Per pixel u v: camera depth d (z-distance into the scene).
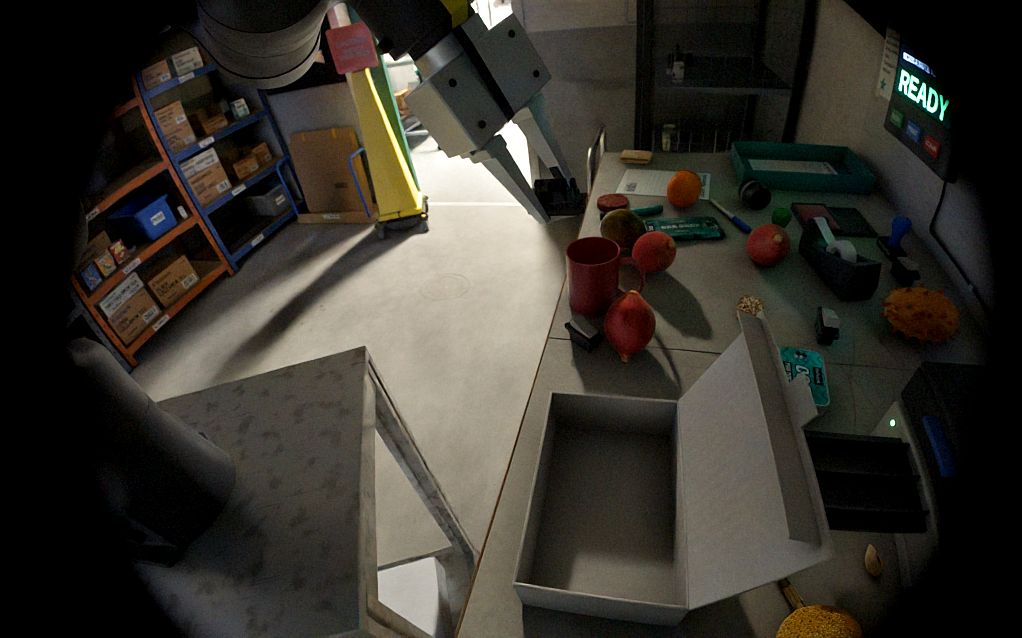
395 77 5.056
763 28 1.860
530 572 0.375
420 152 4.221
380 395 0.641
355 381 0.566
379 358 1.940
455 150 0.341
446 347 1.946
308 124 2.901
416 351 1.948
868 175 0.847
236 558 0.387
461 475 1.440
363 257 2.687
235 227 3.096
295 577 0.371
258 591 0.361
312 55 0.322
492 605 0.359
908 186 0.743
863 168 0.870
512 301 2.156
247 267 2.804
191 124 2.440
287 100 2.802
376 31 0.283
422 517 1.337
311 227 3.157
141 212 2.071
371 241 2.844
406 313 2.179
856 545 0.350
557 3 2.064
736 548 0.263
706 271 0.697
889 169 0.816
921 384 0.338
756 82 1.524
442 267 2.482
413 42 0.278
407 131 4.249
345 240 2.906
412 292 2.319
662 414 0.445
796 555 0.212
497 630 0.343
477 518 1.318
